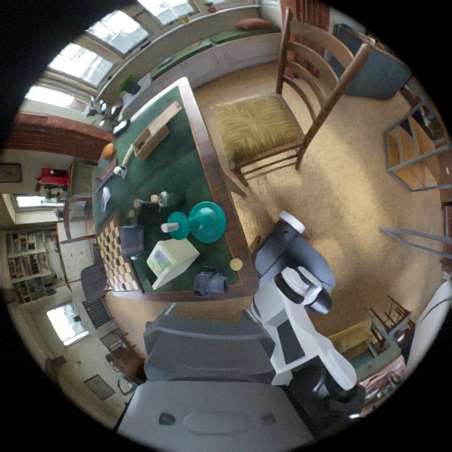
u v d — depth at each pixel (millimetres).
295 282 374
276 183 954
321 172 842
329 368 106
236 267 316
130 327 1852
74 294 1484
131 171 428
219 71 918
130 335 1953
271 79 855
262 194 990
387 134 489
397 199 579
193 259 339
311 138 439
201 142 334
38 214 844
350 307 775
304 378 131
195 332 84
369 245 729
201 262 353
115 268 493
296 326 237
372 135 612
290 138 503
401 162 386
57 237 1358
